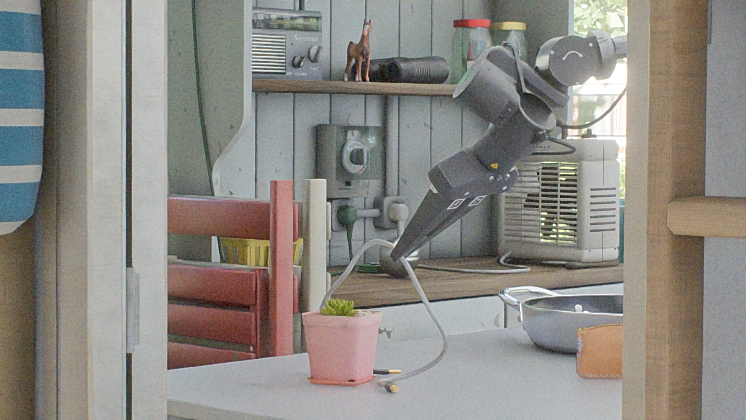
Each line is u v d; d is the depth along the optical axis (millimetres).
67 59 1624
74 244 1626
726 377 1146
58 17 1639
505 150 1949
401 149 3495
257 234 2785
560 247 3386
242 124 2941
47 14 1647
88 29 1604
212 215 2859
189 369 2266
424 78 3310
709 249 1152
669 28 1045
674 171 1050
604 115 1961
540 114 1942
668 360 1055
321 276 2772
